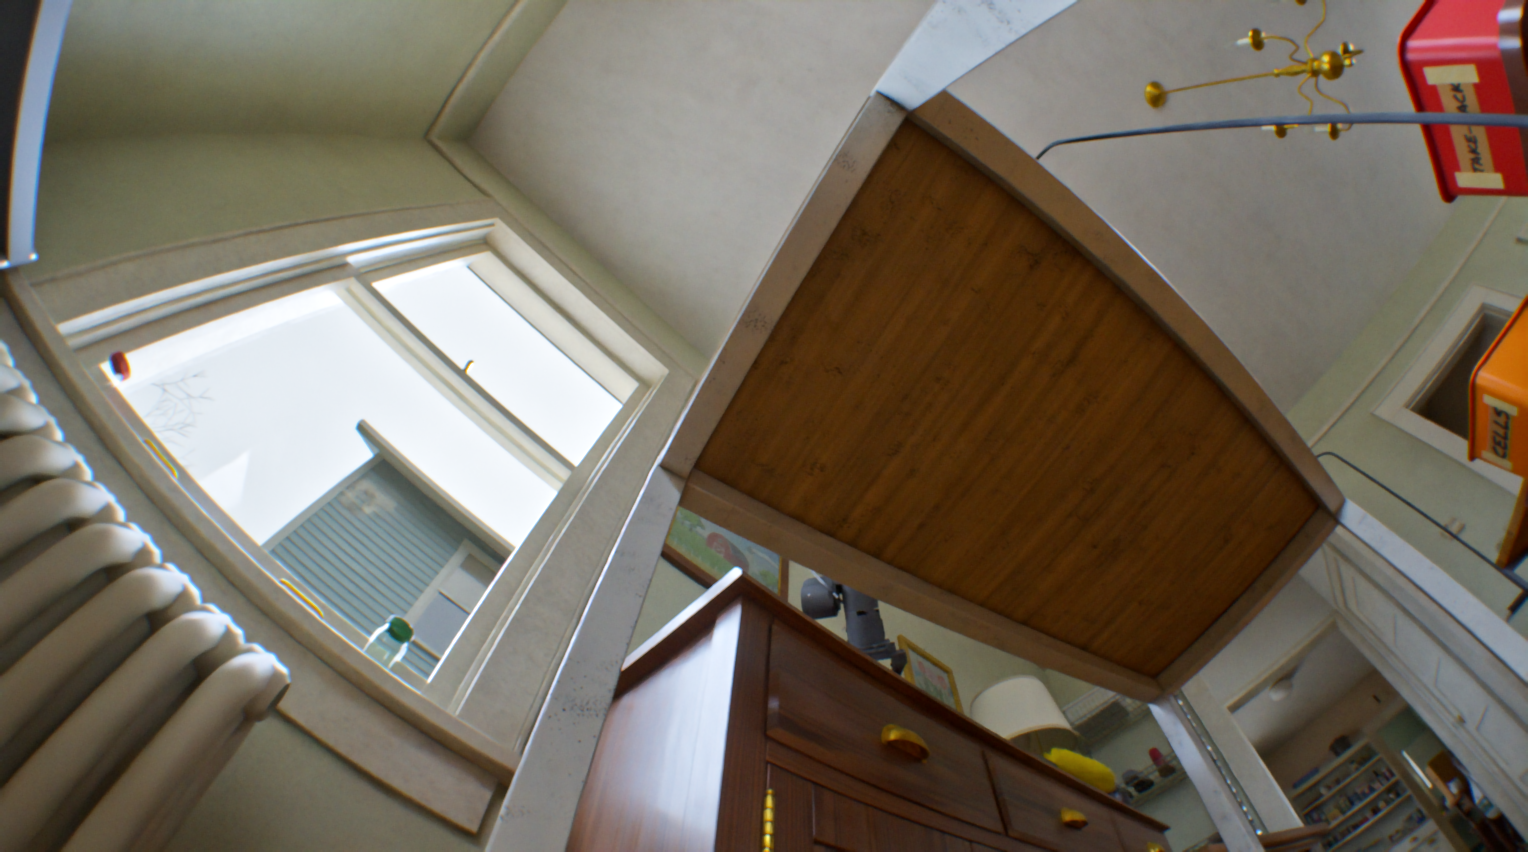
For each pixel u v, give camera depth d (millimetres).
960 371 516
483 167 1940
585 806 507
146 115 571
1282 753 4454
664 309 2329
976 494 575
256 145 902
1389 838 2756
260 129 926
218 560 434
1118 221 2178
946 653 2078
